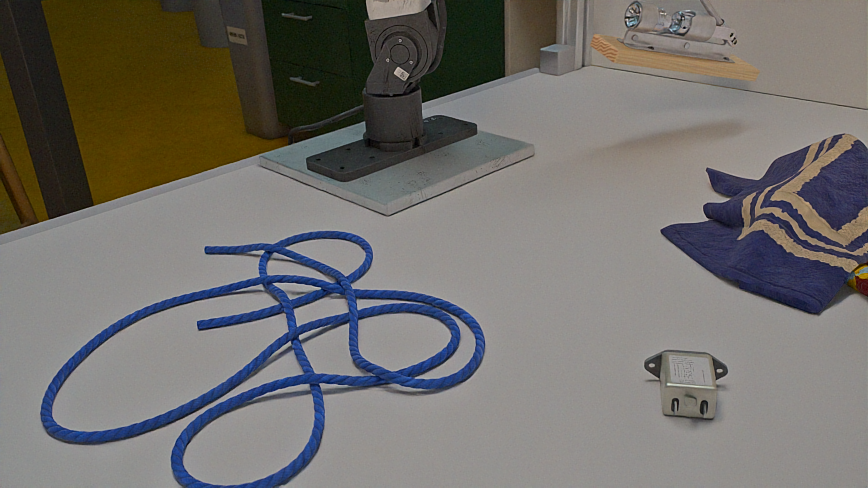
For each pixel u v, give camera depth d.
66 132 2.111
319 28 3.276
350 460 0.455
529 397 0.500
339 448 0.465
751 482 0.426
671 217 0.727
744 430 0.463
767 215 0.629
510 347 0.550
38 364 0.560
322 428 0.475
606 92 1.100
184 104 4.543
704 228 0.693
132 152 3.824
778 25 1.017
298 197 0.812
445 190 0.803
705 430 0.465
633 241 0.687
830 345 0.536
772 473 0.432
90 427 0.494
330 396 0.510
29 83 1.974
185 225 0.762
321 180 0.818
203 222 0.766
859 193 0.641
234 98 4.612
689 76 1.127
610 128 0.961
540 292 0.616
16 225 3.100
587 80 1.160
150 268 0.684
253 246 0.690
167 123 4.226
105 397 0.521
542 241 0.696
